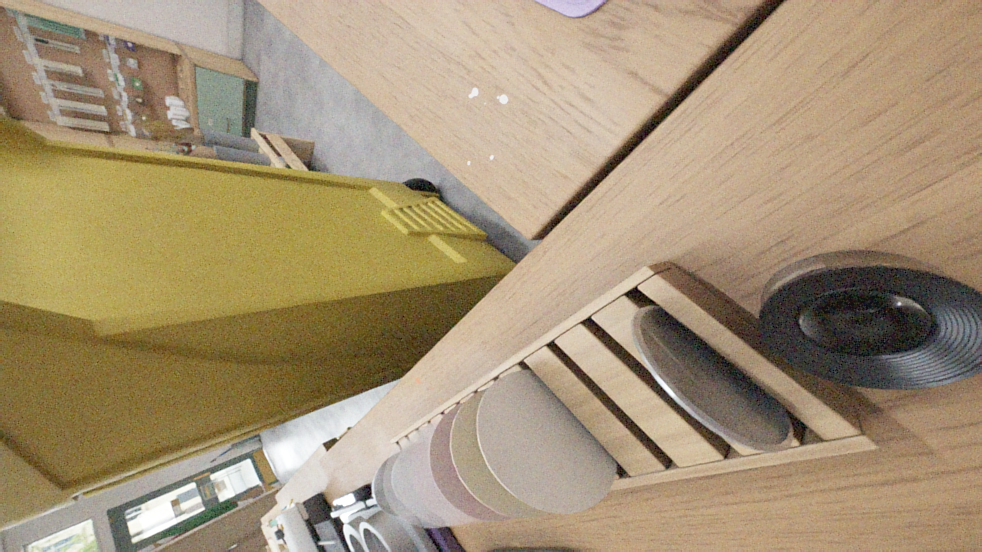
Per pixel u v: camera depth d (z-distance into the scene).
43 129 2.337
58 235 0.530
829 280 0.079
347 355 0.821
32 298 0.432
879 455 0.105
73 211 0.584
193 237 0.642
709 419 0.077
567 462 0.131
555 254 0.165
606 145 0.136
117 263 0.527
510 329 0.197
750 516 0.135
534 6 0.141
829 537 0.119
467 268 0.921
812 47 0.093
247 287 0.586
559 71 0.141
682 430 0.118
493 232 1.361
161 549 3.351
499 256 1.076
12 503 0.509
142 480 5.873
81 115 2.451
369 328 0.777
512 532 0.247
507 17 0.151
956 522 0.098
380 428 0.363
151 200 0.689
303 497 0.860
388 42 0.206
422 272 0.814
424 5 0.180
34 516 0.566
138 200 0.674
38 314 0.368
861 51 0.088
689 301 0.106
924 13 0.080
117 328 0.422
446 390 0.259
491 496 0.130
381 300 0.710
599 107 0.134
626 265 0.143
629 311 0.120
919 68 0.083
